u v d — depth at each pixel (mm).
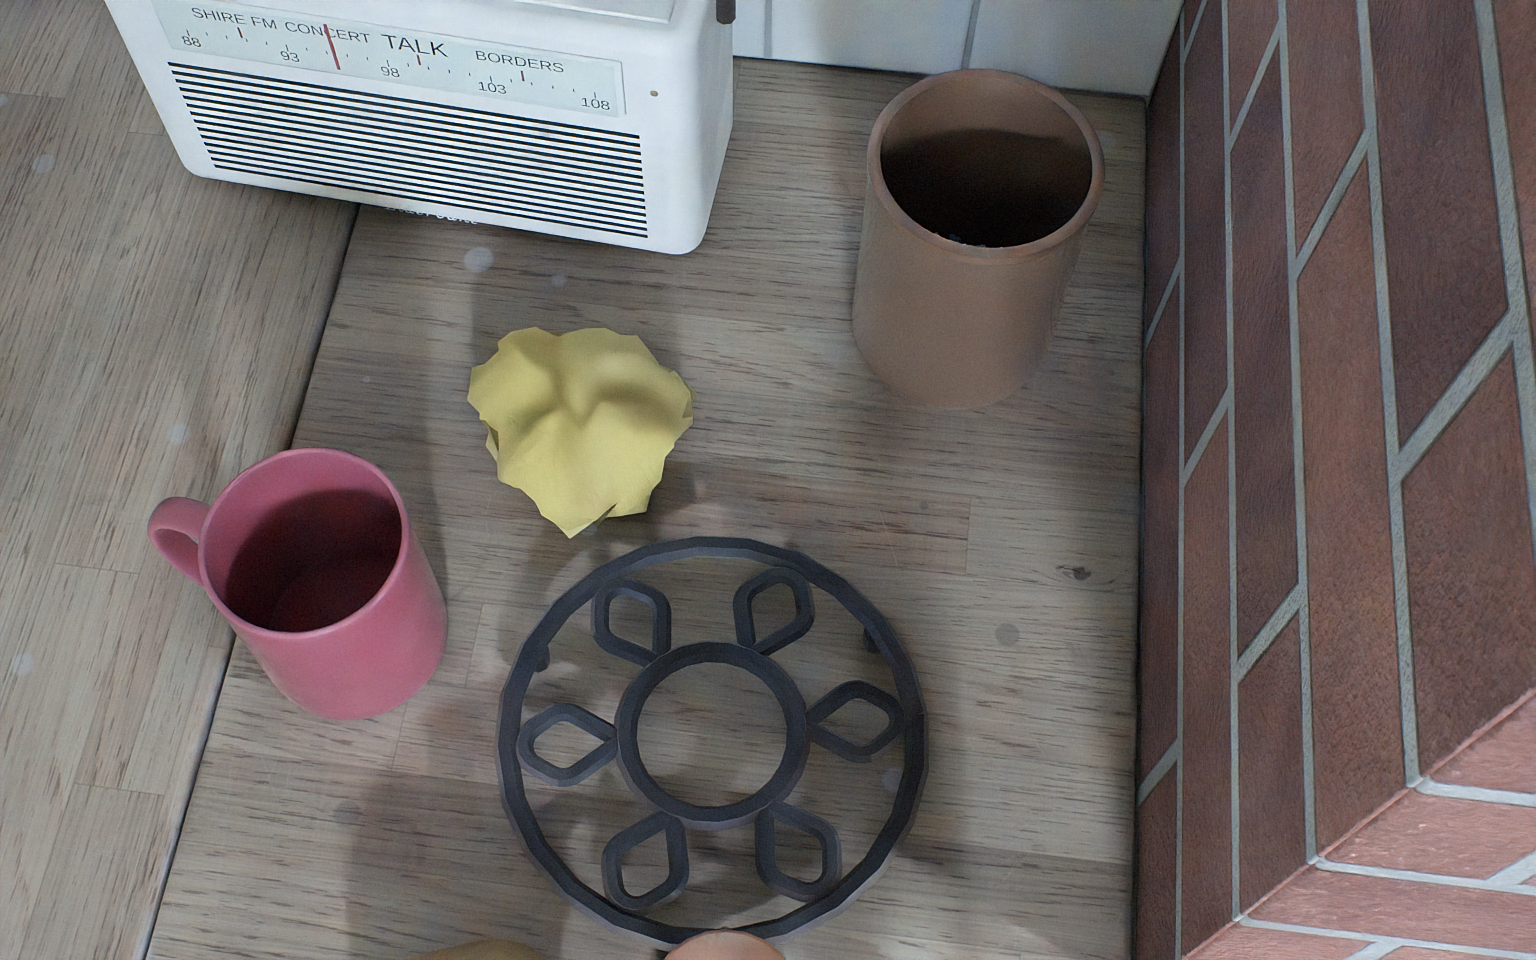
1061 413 753
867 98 838
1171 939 590
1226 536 578
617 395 718
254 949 642
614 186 748
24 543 724
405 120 731
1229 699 548
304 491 661
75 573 717
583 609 709
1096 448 744
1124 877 655
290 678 643
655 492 735
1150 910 629
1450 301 386
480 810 668
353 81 714
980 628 704
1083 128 668
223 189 813
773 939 624
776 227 801
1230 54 661
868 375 762
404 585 621
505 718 664
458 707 688
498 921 647
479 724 685
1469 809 385
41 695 691
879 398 757
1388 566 409
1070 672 695
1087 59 816
